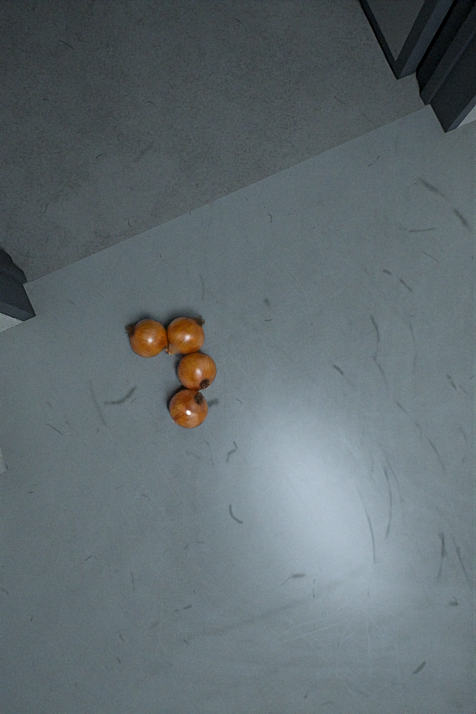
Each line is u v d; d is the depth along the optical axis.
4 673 0.935
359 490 0.969
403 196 1.025
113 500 0.965
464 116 0.991
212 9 1.063
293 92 1.046
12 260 1.010
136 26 1.059
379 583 0.952
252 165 1.030
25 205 1.021
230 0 1.065
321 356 0.993
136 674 0.935
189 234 1.016
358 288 1.007
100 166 1.029
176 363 0.991
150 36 1.057
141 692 0.932
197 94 1.045
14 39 1.055
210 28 1.059
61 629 0.943
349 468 0.973
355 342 0.996
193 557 0.956
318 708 0.931
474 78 0.892
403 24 0.948
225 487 0.968
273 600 0.949
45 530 0.960
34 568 0.953
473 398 0.987
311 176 1.029
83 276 1.007
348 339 0.997
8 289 0.910
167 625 0.944
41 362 0.990
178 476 0.970
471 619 0.947
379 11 1.006
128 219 1.019
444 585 0.953
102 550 0.956
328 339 0.997
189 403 0.907
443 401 0.986
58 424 0.979
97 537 0.959
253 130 1.038
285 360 0.992
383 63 1.053
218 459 0.973
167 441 0.976
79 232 1.016
